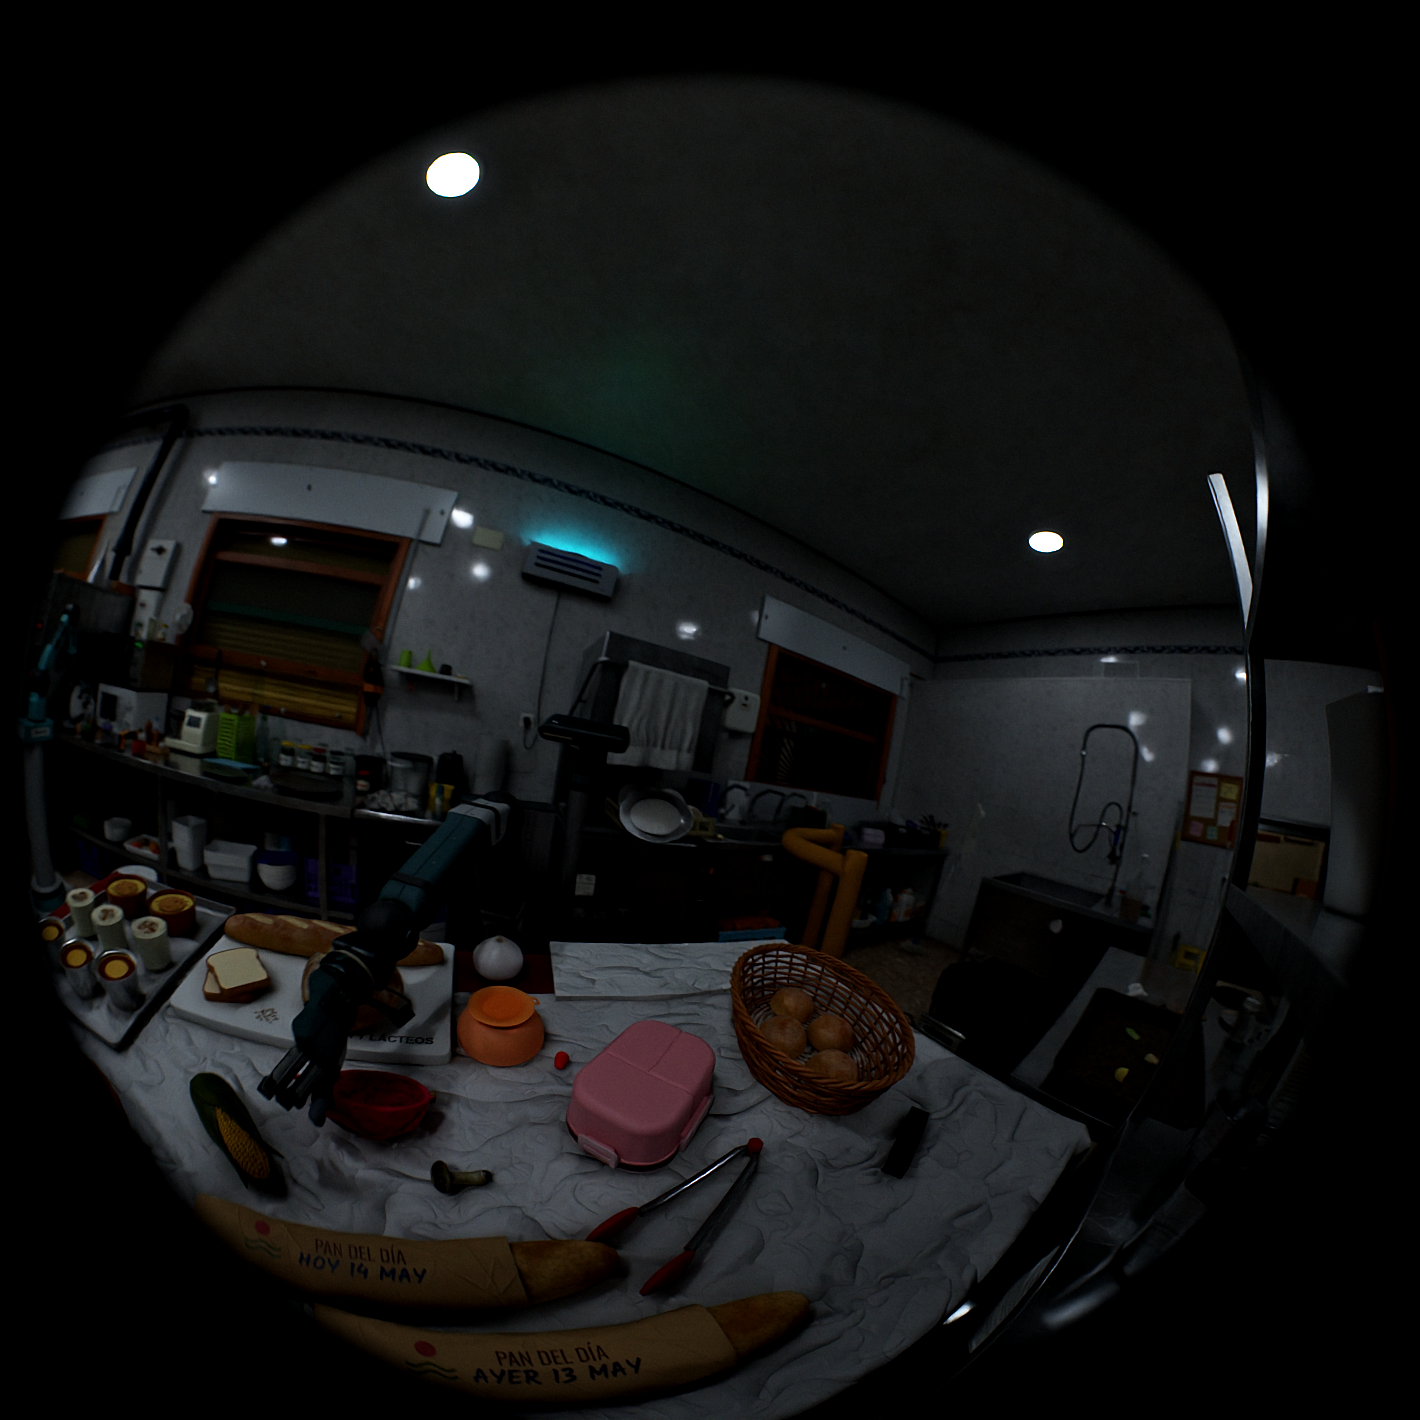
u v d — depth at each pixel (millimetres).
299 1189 113
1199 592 1586
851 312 1034
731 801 2931
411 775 1759
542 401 1809
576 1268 153
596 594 2340
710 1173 299
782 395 1624
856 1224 239
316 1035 203
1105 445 1111
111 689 664
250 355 688
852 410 1614
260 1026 250
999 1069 933
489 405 1809
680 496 2588
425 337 1170
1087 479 1388
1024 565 2434
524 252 791
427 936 1528
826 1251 208
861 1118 406
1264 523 94
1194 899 1600
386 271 656
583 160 372
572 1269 151
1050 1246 268
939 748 3566
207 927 337
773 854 2308
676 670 1903
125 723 748
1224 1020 381
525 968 647
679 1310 129
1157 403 691
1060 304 575
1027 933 1941
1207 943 1407
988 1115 384
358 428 1515
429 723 2029
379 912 359
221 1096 118
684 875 2025
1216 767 1602
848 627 3440
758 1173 313
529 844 931
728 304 1113
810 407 1667
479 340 1277
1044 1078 432
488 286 942
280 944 384
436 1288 86
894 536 2678
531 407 1858
